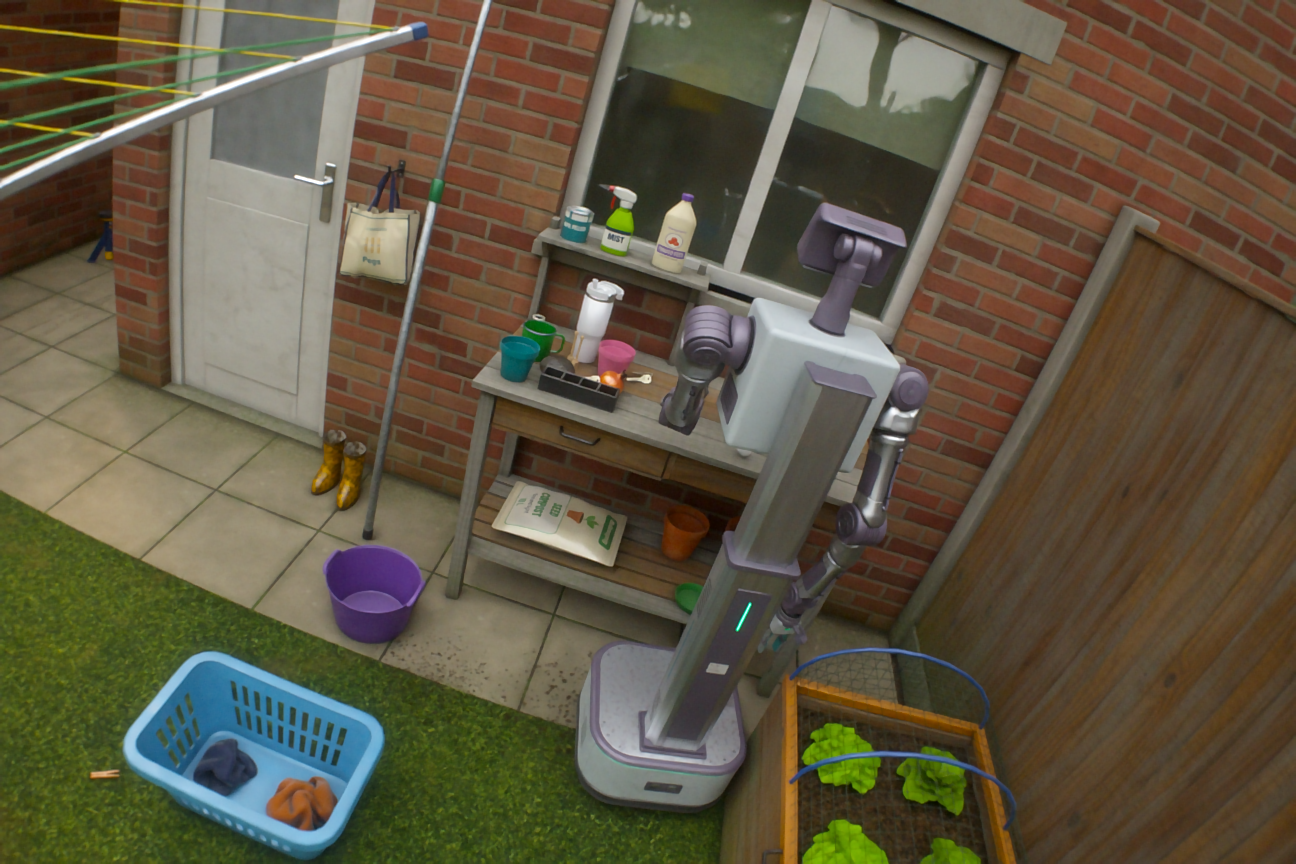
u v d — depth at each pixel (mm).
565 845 1779
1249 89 1755
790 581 1545
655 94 3459
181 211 2577
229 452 2706
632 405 2127
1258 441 1285
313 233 2559
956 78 2095
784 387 1428
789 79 2090
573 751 2048
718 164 3578
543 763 1984
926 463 2527
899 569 2751
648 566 2517
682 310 2407
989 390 2365
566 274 2408
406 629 2257
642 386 2251
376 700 1995
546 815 1842
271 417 2967
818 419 1345
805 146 3470
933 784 1683
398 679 2083
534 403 1999
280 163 2967
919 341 2329
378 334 2615
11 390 2559
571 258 2344
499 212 2340
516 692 2176
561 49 2071
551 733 2081
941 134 2185
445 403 2707
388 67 2158
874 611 2862
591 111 2223
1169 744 1268
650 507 2784
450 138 2086
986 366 2329
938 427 2457
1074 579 1827
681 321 2367
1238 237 1969
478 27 1974
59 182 3466
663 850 1839
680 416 1715
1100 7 1755
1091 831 1392
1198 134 1857
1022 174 2028
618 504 2799
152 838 1424
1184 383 1578
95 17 3226
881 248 1377
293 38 2698
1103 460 1856
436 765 1876
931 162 2232
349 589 2287
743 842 1708
